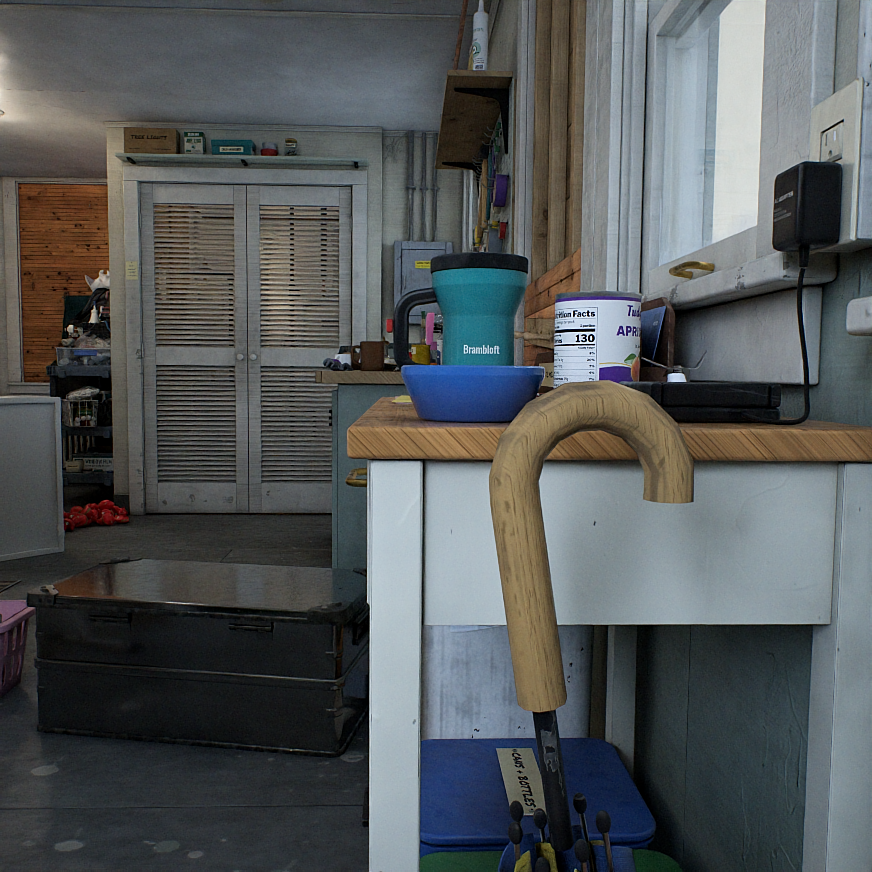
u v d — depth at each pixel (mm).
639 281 1352
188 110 4626
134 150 4759
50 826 1592
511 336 841
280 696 1900
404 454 538
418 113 4642
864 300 543
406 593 553
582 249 1557
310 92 4310
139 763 1851
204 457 5046
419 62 3880
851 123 580
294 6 3297
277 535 4444
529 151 2442
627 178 1351
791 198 598
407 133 4985
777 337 740
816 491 567
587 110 1521
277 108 4576
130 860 1484
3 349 6369
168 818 1624
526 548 419
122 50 3767
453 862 866
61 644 1985
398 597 553
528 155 2443
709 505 565
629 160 1349
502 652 1251
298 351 5006
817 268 665
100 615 1953
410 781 563
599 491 561
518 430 418
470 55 2801
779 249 625
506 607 431
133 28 3523
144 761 1861
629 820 950
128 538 4328
